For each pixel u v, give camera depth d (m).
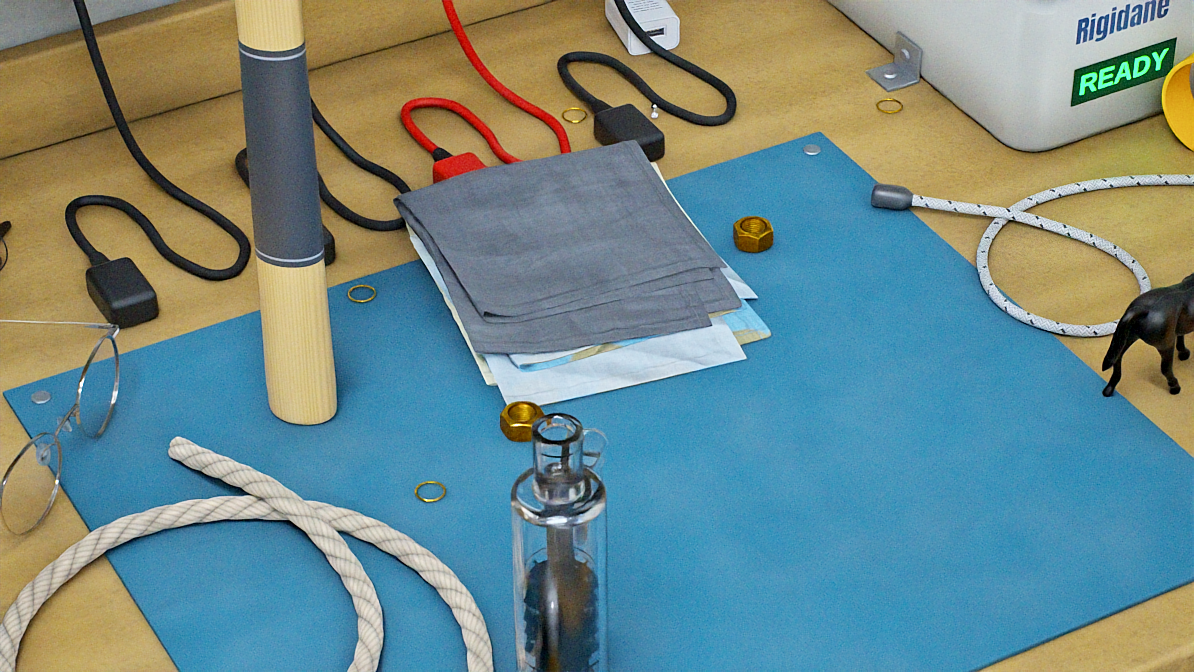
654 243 1.505
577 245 1.505
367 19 1.674
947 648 1.277
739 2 1.734
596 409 1.415
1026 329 1.465
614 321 1.456
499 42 1.700
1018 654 1.278
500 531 1.343
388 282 1.502
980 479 1.370
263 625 1.293
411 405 1.419
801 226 1.540
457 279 1.475
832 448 1.390
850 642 1.280
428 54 1.689
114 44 1.598
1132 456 1.383
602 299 1.468
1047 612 1.295
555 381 1.428
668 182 1.574
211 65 1.638
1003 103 1.588
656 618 1.294
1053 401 1.417
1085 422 1.404
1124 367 1.444
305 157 1.316
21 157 1.605
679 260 1.493
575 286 1.476
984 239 1.523
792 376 1.435
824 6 1.730
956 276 1.502
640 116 1.600
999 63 1.580
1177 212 1.553
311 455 1.389
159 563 1.327
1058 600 1.301
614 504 1.358
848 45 1.694
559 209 1.525
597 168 1.552
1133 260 1.507
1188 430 1.403
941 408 1.414
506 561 1.326
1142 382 1.434
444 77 1.669
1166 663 1.276
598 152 1.563
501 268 1.488
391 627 1.291
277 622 1.294
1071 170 1.586
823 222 1.543
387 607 1.301
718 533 1.340
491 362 1.431
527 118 1.633
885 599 1.303
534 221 1.518
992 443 1.392
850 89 1.655
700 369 1.439
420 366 1.444
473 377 1.437
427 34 1.701
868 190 1.567
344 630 1.289
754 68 1.674
